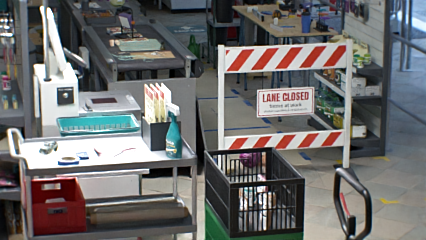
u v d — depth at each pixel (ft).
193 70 26.504
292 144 26.701
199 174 27.247
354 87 28.427
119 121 21.594
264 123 31.737
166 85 26.190
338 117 29.428
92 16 31.351
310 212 24.616
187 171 27.477
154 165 18.434
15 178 21.993
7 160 21.069
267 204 18.886
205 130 31.022
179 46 27.635
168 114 18.755
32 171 18.003
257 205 18.850
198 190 26.079
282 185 18.858
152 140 19.139
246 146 26.455
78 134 20.464
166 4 50.168
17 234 21.660
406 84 36.447
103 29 30.187
